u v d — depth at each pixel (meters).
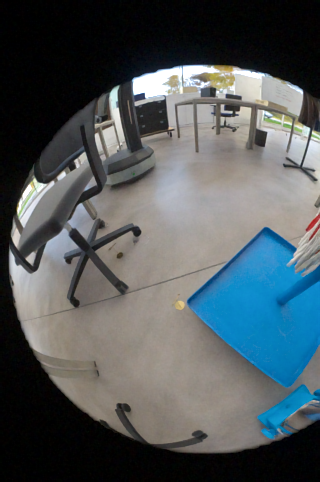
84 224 0.865
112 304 0.570
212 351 0.482
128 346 0.479
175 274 0.650
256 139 1.673
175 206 0.890
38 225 0.192
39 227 0.190
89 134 0.203
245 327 0.456
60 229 0.234
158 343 0.495
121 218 0.859
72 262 0.689
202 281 0.632
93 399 0.283
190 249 0.717
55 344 0.401
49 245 0.786
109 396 0.328
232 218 0.824
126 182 1.132
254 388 0.389
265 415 0.291
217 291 0.526
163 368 0.442
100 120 0.560
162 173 1.161
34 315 0.448
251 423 0.284
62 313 0.514
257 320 0.466
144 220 0.834
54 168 0.154
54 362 0.174
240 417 0.313
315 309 0.467
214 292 0.525
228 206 0.881
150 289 0.613
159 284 0.625
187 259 0.688
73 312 0.529
